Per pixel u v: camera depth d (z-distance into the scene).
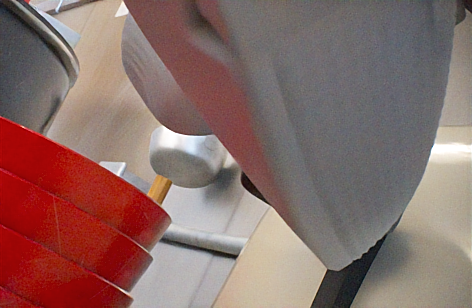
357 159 0.053
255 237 0.251
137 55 0.097
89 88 1.415
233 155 0.057
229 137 0.052
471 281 0.177
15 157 0.372
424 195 0.203
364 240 0.062
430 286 0.184
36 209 0.368
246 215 0.873
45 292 0.369
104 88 1.360
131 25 0.099
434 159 0.210
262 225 0.252
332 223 0.057
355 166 0.053
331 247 0.060
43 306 0.370
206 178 0.920
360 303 0.198
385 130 0.052
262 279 0.233
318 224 0.056
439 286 0.183
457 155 0.205
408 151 0.056
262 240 0.245
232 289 0.244
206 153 0.905
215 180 0.934
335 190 0.054
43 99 0.565
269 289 0.228
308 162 0.050
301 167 0.050
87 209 0.377
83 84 1.447
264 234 0.247
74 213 0.372
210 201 0.941
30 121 0.561
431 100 0.054
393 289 0.192
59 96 0.588
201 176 0.917
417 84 0.051
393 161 0.055
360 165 0.054
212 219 0.921
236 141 0.051
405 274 0.192
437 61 0.052
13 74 0.532
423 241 0.194
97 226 0.376
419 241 0.195
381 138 0.053
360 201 0.057
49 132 1.468
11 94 0.536
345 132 0.050
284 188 0.051
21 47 0.532
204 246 0.878
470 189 0.193
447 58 0.053
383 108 0.051
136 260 0.398
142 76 0.097
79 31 1.605
